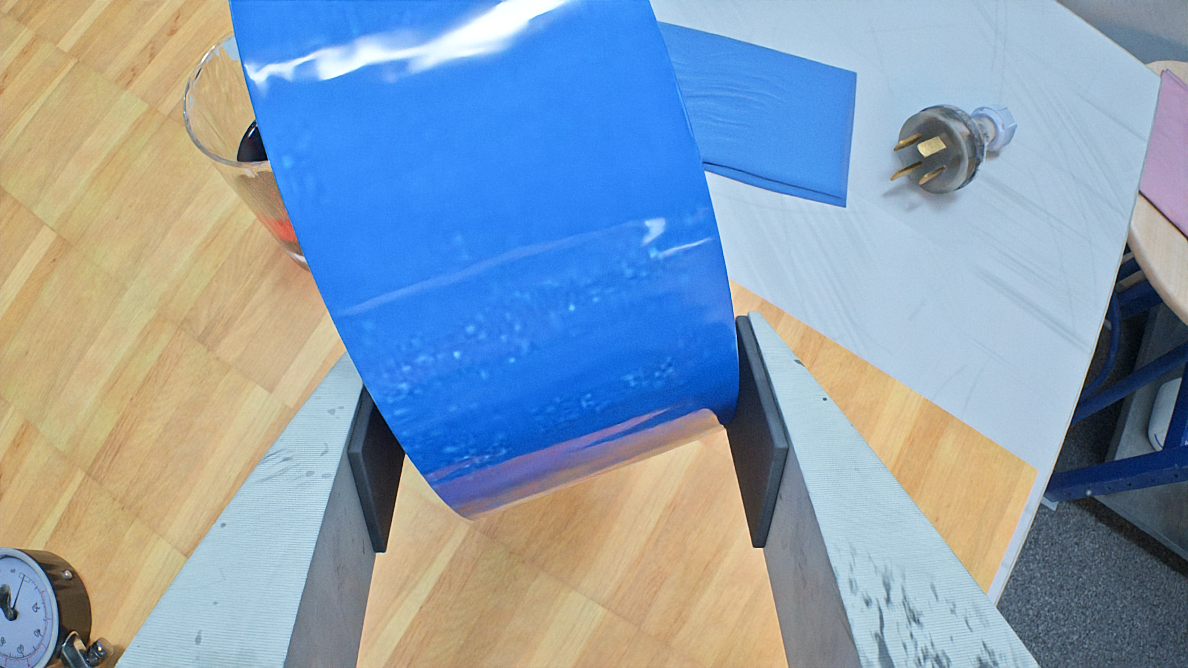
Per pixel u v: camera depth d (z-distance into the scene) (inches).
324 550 3.67
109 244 12.87
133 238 12.94
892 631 3.17
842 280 13.73
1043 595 45.38
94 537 11.55
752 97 14.49
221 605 3.21
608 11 3.47
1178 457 34.33
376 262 3.57
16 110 13.45
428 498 12.21
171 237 12.99
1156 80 15.81
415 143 3.46
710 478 12.62
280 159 3.40
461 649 11.65
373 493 4.41
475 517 5.20
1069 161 14.88
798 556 4.03
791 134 14.32
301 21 3.39
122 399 12.19
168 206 13.14
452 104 3.45
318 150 3.41
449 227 3.58
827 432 4.24
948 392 13.34
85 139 13.37
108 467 11.88
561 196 3.62
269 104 3.37
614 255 3.78
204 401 12.31
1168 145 25.98
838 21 15.25
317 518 3.67
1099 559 46.22
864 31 15.24
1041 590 45.46
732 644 11.95
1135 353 50.30
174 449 12.06
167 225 13.05
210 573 3.35
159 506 11.80
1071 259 14.26
